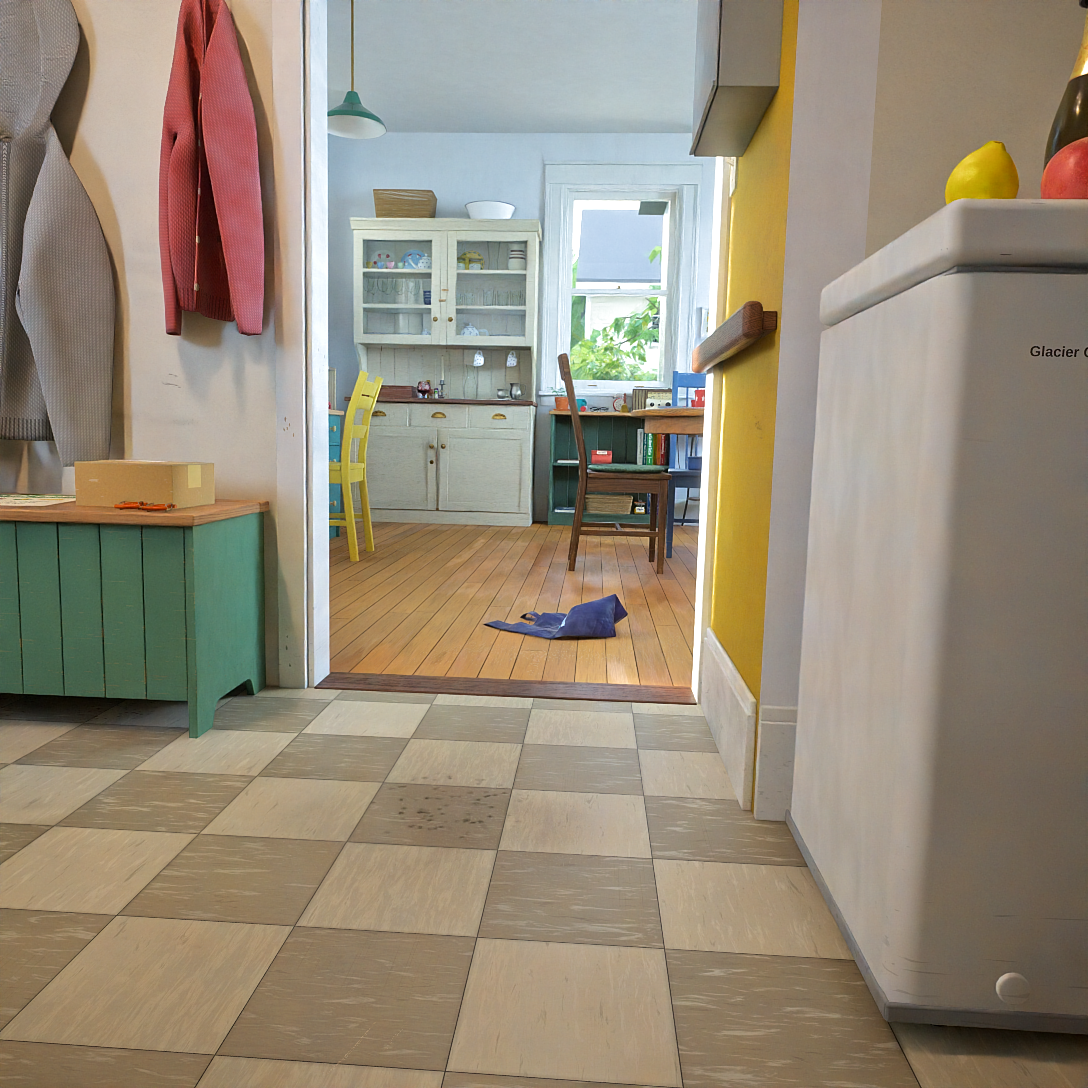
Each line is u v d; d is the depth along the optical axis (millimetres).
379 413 5983
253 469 2049
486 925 1097
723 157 1899
